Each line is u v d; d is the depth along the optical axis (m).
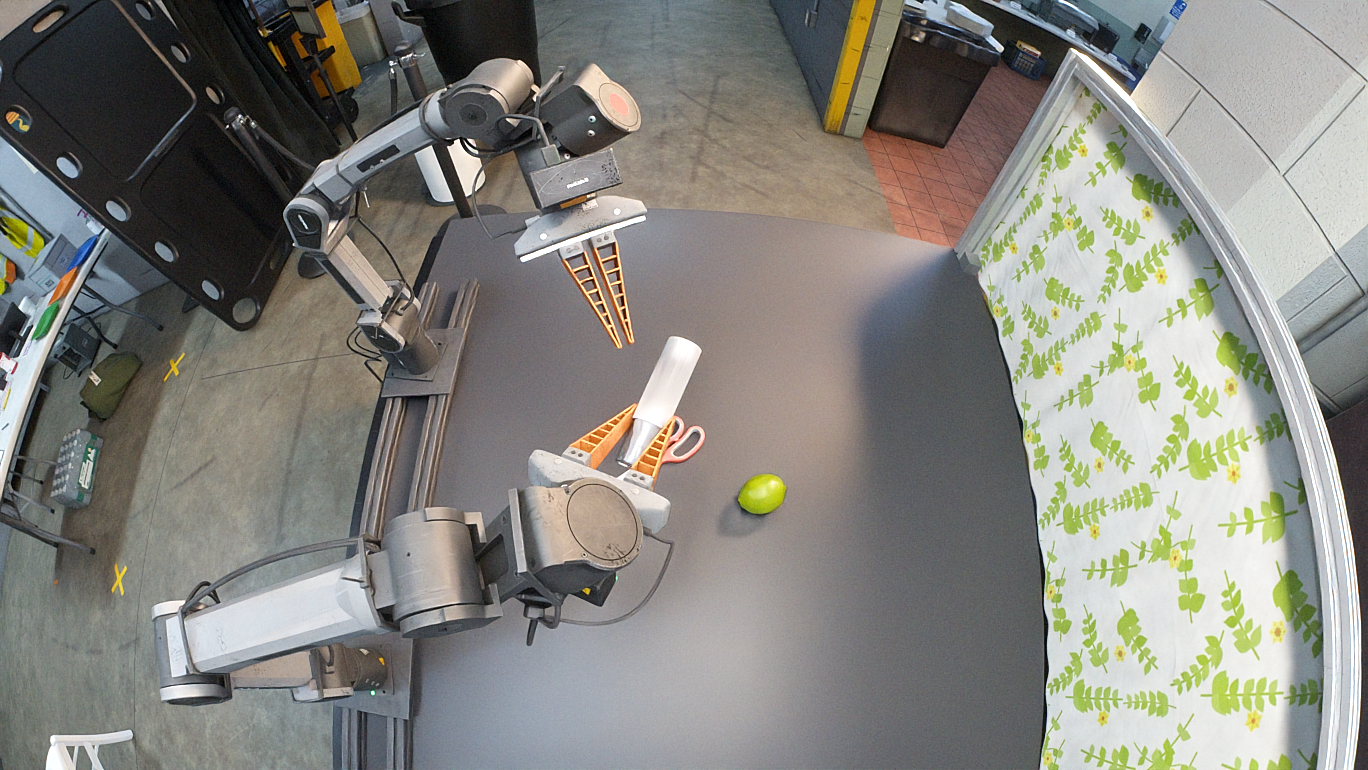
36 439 1.688
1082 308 0.613
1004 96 2.353
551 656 0.744
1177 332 0.409
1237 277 0.255
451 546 0.295
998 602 0.758
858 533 0.787
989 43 1.313
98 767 0.993
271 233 1.681
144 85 0.629
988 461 0.819
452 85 0.309
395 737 0.687
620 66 2.193
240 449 1.594
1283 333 0.210
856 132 1.972
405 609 0.276
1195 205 0.284
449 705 0.724
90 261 1.091
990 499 0.801
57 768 0.791
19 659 1.316
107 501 1.554
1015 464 0.818
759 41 2.331
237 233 1.475
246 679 0.405
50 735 1.230
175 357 1.736
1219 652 0.353
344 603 0.283
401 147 0.349
